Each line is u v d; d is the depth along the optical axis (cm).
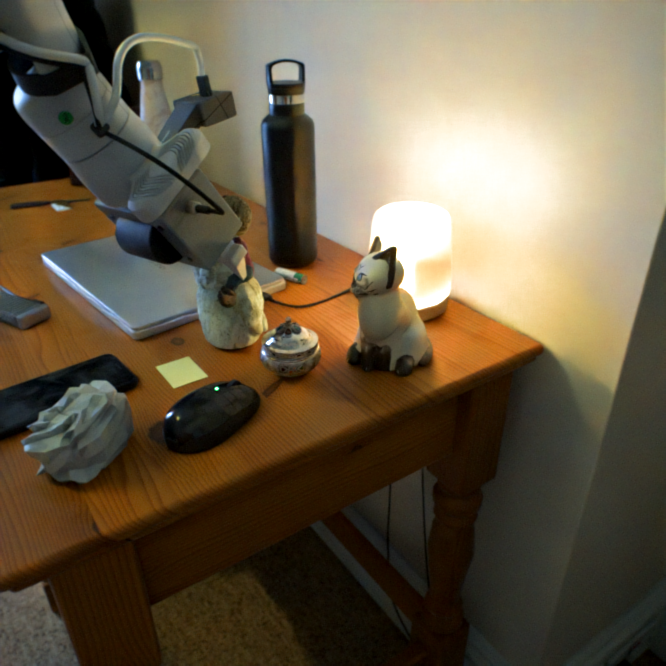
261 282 79.3
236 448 52.7
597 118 57.3
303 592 127.7
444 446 73.0
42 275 87.1
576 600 86.3
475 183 72.4
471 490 76.6
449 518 81.1
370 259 56.8
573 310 66.0
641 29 51.7
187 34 126.7
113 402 51.0
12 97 137.1
